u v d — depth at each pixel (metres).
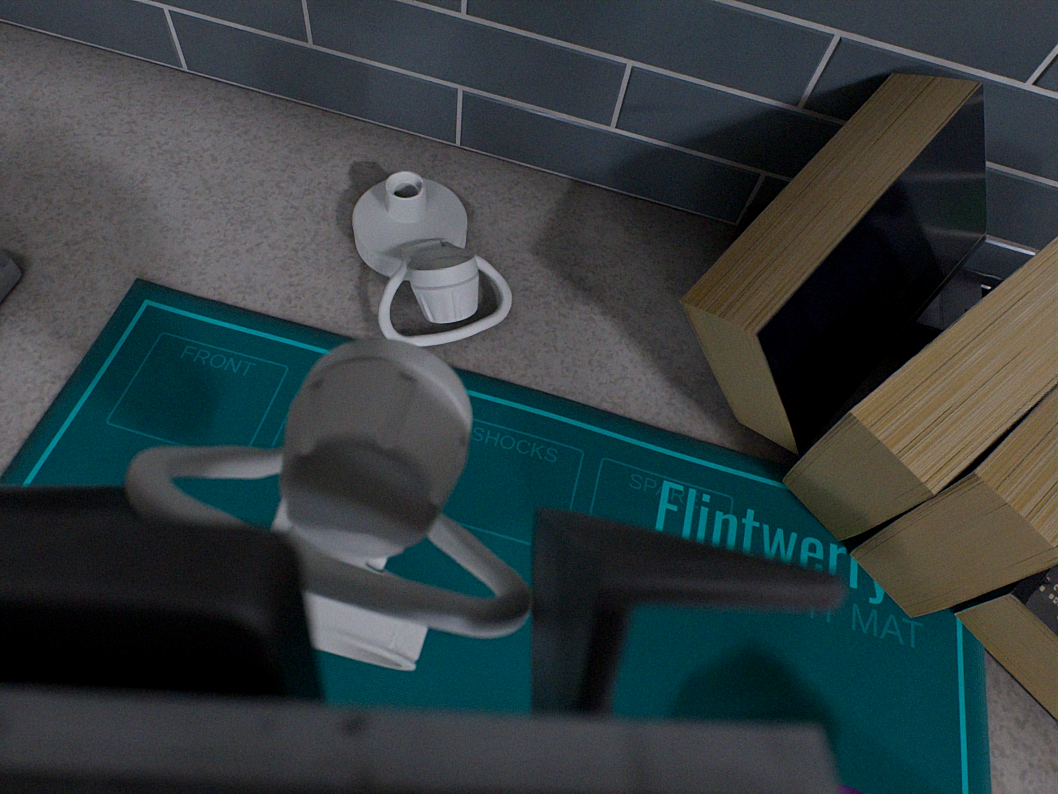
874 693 0.354
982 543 0.312
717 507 0.392
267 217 0.453
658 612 0.361
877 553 0.370
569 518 0.112
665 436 0.409
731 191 0.474
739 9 0.374
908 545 0.349
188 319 0.409
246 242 0.442
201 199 0.454
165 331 0.403
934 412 0.305
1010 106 0.378
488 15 0.412
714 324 0.343
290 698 0.051
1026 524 0.289
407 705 0.327
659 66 0.412
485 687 0.334
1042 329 0.318
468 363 0.420
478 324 0.422
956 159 0.358
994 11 0.342
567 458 0.395
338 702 0.324
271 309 0.421
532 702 0.121
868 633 0.368
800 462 0.373
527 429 0.401
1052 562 0.289
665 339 0.445
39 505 0.103
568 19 0.402
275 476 0.371
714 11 0.377
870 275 0.355
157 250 0.432
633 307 0.454
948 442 0.300
